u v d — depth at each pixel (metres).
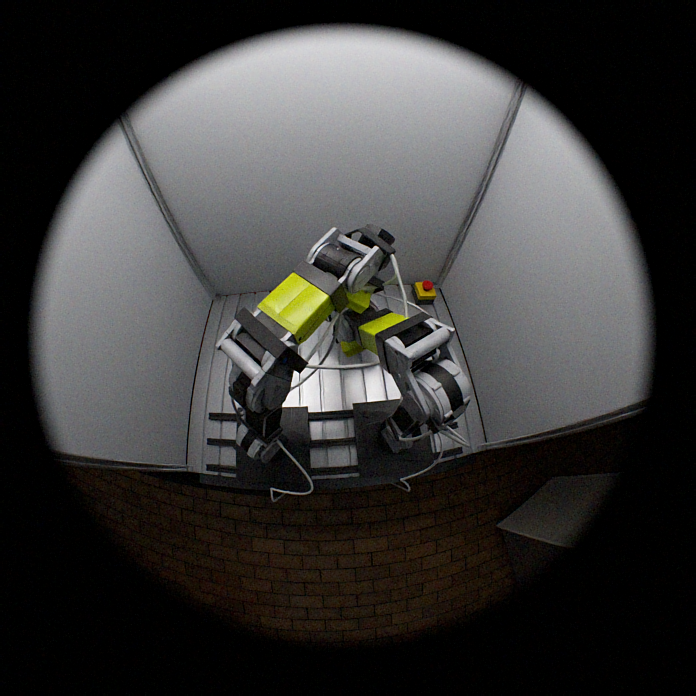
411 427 0.378
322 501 1.081
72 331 0.209
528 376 0.412
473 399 0.625
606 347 0.210
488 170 0.410
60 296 0.181
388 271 0.779
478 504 1.032
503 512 0.979
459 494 1.080
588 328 0.248
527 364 0.416
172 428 0.481
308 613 0.683
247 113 0.293
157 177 0.356
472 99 0.264
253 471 0.493
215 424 0.570
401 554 0.906
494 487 1.078
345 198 0.521
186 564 0.757
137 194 0.328
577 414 0.263
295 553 0.905
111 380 0.298
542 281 0.352
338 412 0.587
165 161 0.330
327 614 0.684
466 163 0.415
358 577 0.832
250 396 0.266
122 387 0.327
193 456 0.515
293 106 0.299
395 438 0.388
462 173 0.443
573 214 0.235
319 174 0.454
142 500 0.924
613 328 0.195
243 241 0.603
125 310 0.349
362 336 0.356
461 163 0.417
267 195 0.486
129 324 0.363
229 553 0.857
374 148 0.400
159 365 0.467
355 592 0.775
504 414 0.491
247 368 0.228
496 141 0.341
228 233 0.568
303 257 0.692
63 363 0.187
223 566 0.801
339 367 0.303
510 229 0.419
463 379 0.251
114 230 0.287
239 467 0.494
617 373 0.186
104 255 0.272
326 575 0.837
